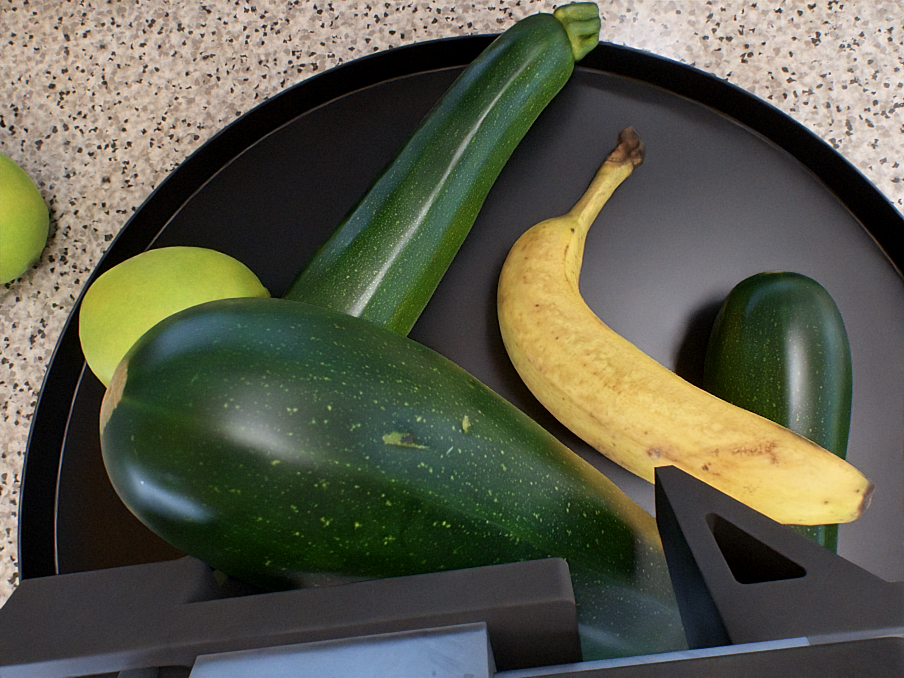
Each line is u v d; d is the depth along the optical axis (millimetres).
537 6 307
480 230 291
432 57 296
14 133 320
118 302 230
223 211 302
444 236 252
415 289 250
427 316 287
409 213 246
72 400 295
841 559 110
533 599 84
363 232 245
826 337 223
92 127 317
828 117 287
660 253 282
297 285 247
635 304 280
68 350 286
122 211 309
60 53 324
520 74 252
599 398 218
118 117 317
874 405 266
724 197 284
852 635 99
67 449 292
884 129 284
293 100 295
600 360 223
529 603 83
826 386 220
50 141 318
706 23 298
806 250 277
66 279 306
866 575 107
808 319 224
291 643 87
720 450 200
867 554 258
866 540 259
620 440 216
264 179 303
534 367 237
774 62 293
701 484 133
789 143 278
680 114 291
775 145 285
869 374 268
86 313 235
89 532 286
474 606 84
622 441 215
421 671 80
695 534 121
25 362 302
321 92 298
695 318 277
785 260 278
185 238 302
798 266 277
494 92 251
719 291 278
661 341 277
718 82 273
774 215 281
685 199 285
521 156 294
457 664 80
